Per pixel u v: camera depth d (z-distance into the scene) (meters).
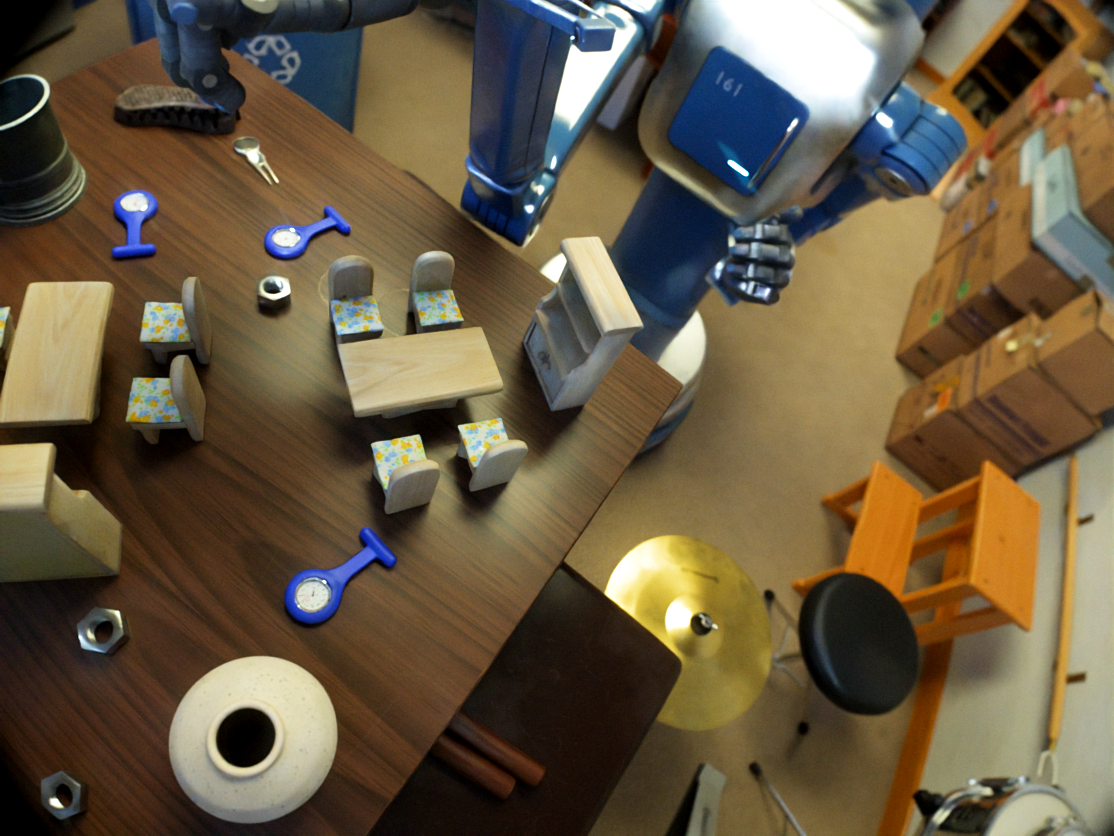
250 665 0.343
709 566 1.060
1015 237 1.951
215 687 0.326
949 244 2.773
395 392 0.490
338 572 0.458
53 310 0.420
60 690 0.358
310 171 0.650
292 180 0.635
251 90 0.680
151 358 0.491
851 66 0.765
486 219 0.821
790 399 2.008
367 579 0.471
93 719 0.359
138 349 0.490
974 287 2.041
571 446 0.594
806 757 1.424
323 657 0.433
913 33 0.790
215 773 0.300
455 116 2.128
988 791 0.888
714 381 1.927
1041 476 1.769
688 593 1.012
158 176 0.579
